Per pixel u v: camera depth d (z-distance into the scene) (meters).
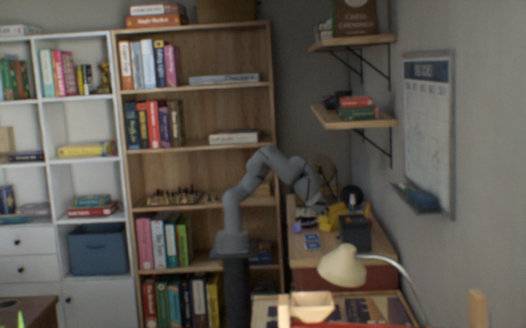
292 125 3.602
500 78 1.092
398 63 2.028
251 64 3.525
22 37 3.223
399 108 2.052
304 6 3.478
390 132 2.228
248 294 2.679
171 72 3.238
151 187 3.681
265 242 3.593
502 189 1.112
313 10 3.479
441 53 1.439
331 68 3.533
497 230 1.150
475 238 1.288
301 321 1.050
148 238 3.397
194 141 3.537
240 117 3.583
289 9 3.484
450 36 1.397
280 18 3.495
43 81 3.288
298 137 3.613
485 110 1.182
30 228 3.390
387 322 1.822
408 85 1.844
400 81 2.010
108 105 3.599
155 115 3.277
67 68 3.349
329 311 0.995
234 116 3.583
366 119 2.126
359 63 3.028
